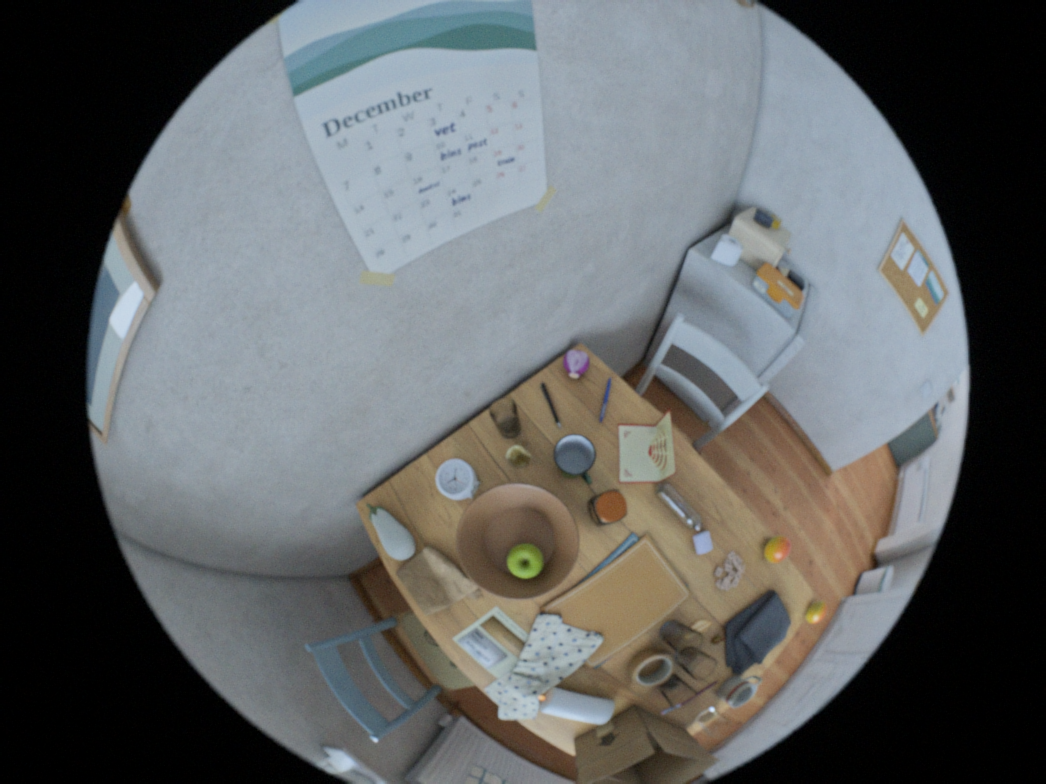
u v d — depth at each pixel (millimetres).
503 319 552
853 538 687
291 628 427
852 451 805
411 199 270
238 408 254
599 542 531
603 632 409
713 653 317
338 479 527
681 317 682
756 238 723
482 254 407
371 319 355
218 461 250
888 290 353
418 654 562
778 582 372
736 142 564
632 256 696
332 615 686
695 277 930
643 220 604
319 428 404
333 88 106
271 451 343
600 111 301
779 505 1041
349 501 614
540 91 233
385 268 315
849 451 830
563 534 520
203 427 206
